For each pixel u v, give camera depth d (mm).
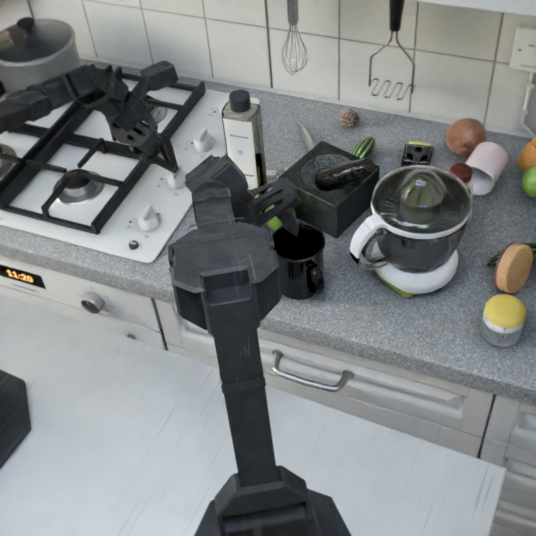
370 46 1512
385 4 1437
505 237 1334
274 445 1050
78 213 1445
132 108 1188
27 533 989
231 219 794
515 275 1218
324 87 1624
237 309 681
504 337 1157
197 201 877
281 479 808
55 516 1002
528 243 1273
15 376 1149
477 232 1347
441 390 1245
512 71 1433
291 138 1565
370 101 1604
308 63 1597
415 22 1439
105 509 1004
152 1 1639
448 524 958
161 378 1139
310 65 1598
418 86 1535
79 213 1445
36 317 1238
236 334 696
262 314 713
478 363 1160
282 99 1659
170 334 1435
